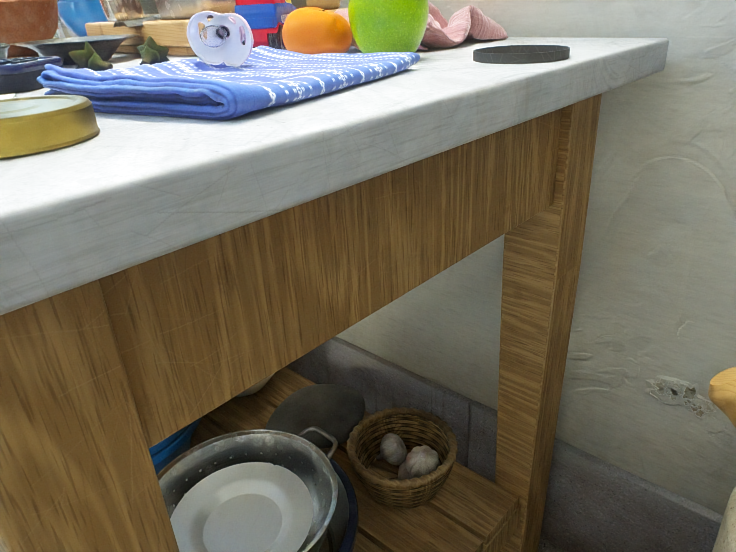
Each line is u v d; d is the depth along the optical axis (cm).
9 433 25.2
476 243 54.4
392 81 41.5
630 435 86.3
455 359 105.8
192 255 31.2
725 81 61.8
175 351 32.0
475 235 53.9
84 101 28.0
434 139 34.6
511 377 79.5
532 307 72.8
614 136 71.8
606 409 87.5
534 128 57.0
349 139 29.1
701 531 82.2
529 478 84.5
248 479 80.8
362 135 29.8
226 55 45.6
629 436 86.5
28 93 45.8
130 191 21.2
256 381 37.4
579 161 64.7
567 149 62.0
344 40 55.9
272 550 71.0
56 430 26.7
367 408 128.3
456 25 64.2
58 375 26.1
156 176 22.0
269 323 36.8
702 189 67.2
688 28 62.3
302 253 37.4
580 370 88.1
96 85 33.8
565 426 94.1
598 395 87.6
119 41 69.8
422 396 113.6
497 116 39.3
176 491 79.8
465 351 103.3
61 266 20.1
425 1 51.7
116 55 79.7
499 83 38.7
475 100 36.8
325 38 54.5
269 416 106.3
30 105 27.8
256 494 79.9
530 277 71.3
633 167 71.6
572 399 91.2
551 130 60.0
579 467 93.1
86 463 28.4
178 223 23.1
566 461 94.5
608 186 74.7
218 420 106.0
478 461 109.4
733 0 58.8
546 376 76.5
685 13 62.0
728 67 61.2
